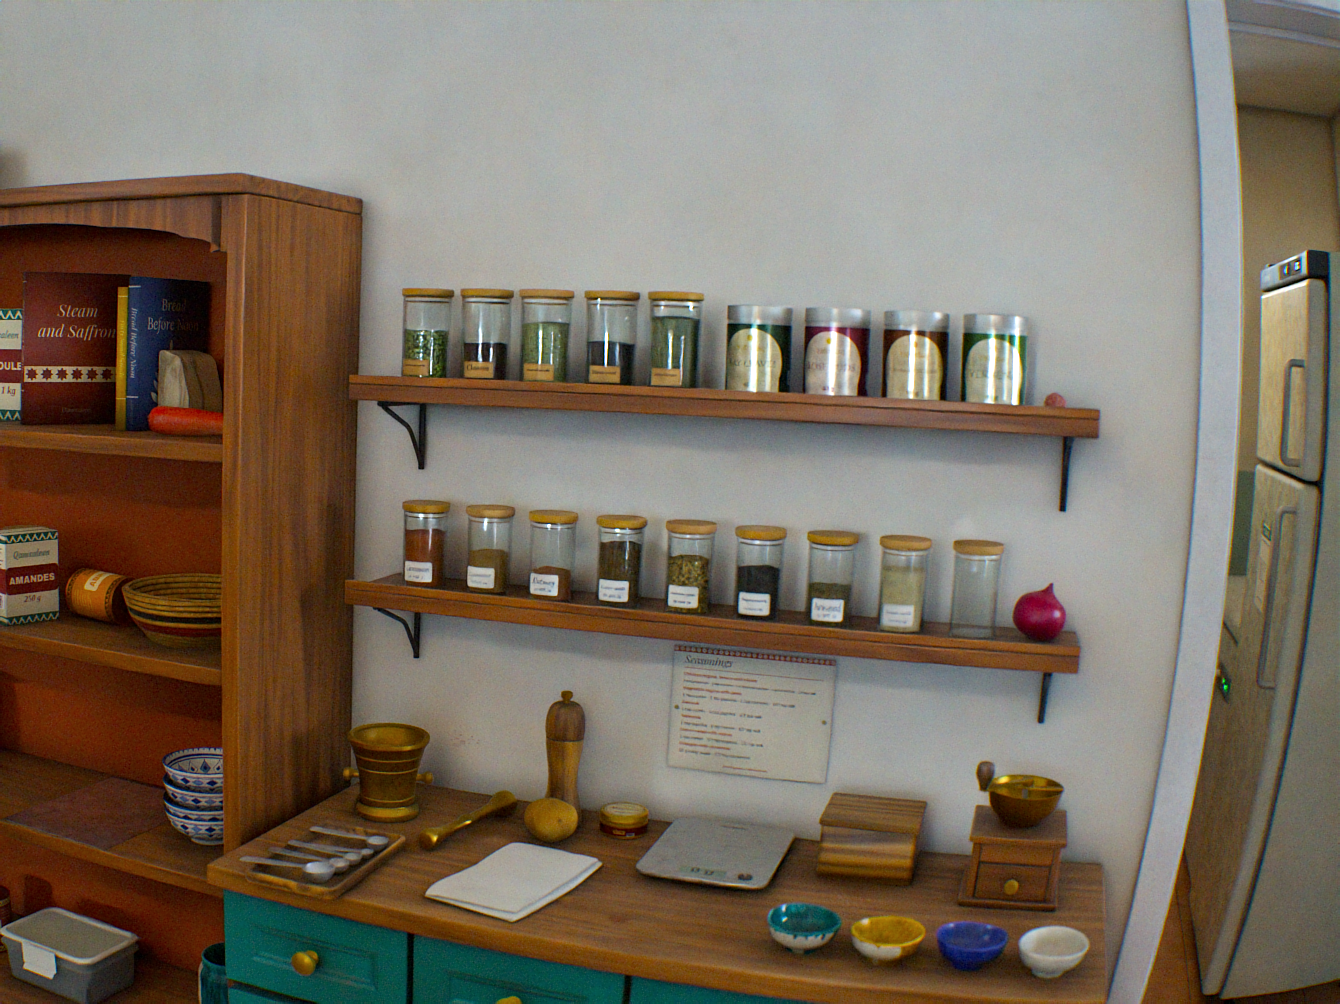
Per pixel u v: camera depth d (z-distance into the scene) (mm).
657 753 1858
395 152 1970
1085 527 1597
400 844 1718
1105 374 1576
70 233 2219
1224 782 2987
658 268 1818
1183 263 1520
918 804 1646
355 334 1997
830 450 1736
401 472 1997
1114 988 1572
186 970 2209
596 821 1852
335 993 1594
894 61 1663
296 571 1882
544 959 1458
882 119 1676
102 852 1889
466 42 1913
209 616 1860
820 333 1613
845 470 1729
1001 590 1649
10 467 2304
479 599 1776
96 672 2251
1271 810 2511
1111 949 1588
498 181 1906
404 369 1861
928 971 1324
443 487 1970
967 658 1517
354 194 2002
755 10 1735
